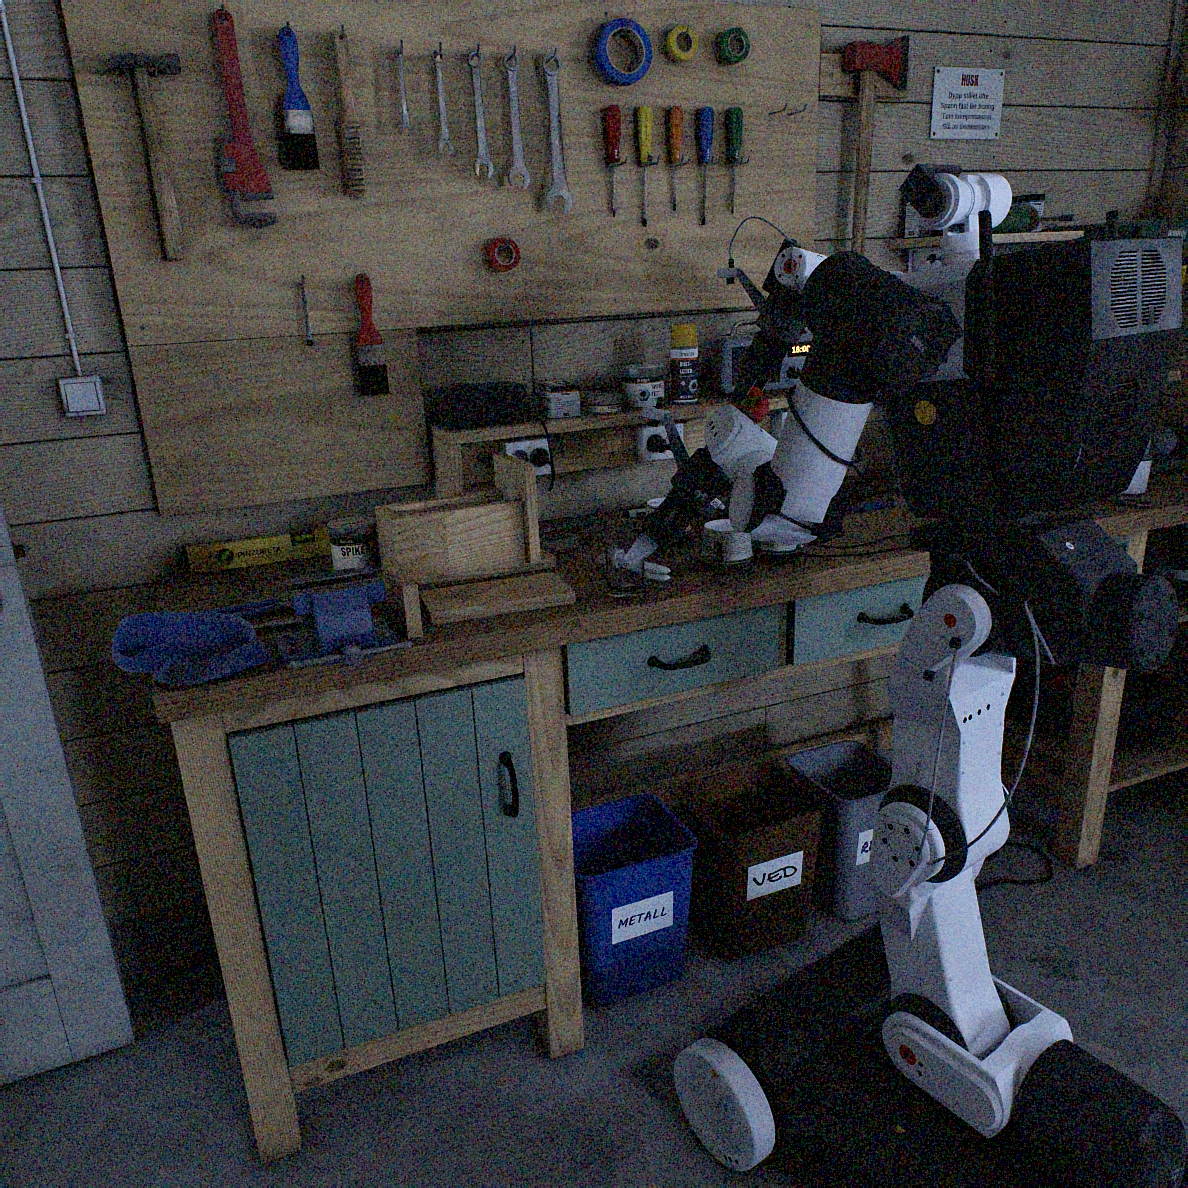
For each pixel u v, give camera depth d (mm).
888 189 2204
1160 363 1079
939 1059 1366
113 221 1604
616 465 1994
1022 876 2260
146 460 1755
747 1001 1916
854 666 2585
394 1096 1731
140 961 2028
